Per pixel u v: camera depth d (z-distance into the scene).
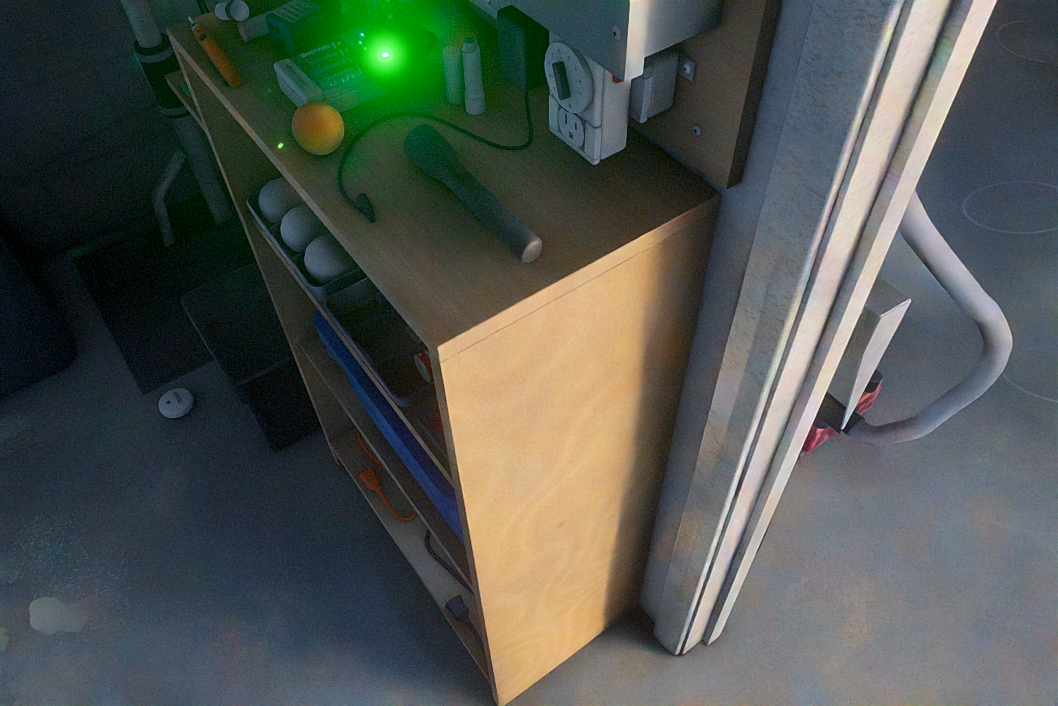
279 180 1.022
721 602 1.192
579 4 0.544
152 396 1.668
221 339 1.442
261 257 1.128
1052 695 1.257
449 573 1.315
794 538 1.433
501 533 0.852
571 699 1.271
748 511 0.978
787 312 0.674
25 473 1.559
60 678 1.312
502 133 0.742
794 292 0.655
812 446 1.447
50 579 1.421
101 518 1.493
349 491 1.516
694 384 0.874
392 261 0.641
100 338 1.771
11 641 1.353
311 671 1.309
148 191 1.983
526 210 0.675
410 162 0.719
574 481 0.879
